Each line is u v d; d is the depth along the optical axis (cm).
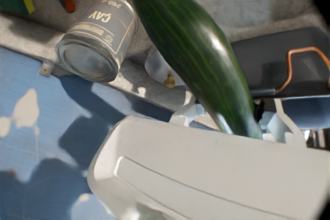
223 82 5.8
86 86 25.3
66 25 20.5
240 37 15.5
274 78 10.4
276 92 9.6
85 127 23.8
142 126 9.7
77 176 21.1
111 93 27.8
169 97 33.0
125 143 9.3
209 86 6.2
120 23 14.1
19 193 14.9
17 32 17.0
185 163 6.4
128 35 16.3
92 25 11.7
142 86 29.6
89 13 12.3
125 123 10.8
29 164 17.2
